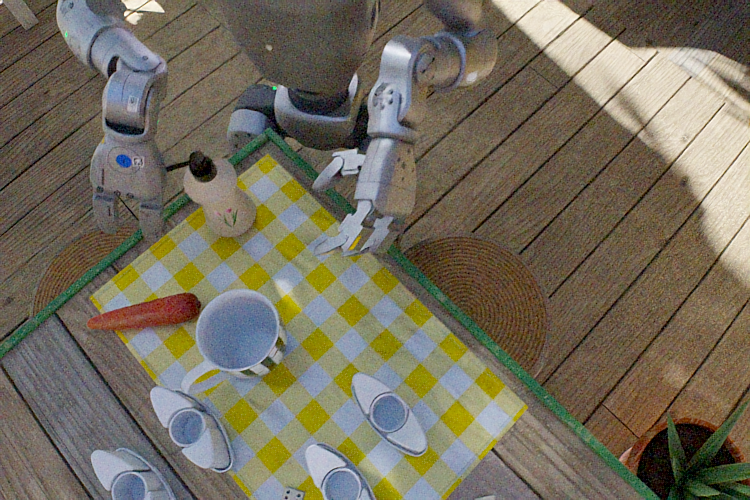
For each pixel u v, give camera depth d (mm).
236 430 722
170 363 754
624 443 1414
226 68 1841
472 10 653
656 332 1520
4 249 1603
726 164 1717
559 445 718
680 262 1595
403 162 616
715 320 1532
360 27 668
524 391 744
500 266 1104
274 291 792
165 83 650
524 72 1839
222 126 1759
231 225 785
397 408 724
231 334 741
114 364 754
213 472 704
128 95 591
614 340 1512
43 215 1644
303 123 883
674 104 1797
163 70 638
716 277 1579
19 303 1542
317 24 648
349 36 675
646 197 1672
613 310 1543
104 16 651
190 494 697
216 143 1736
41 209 1651
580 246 1613
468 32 687
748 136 1756
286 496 684
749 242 1619
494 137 1747
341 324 775
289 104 878
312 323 775
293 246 817
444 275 1097
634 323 1529
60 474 699
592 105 1792
